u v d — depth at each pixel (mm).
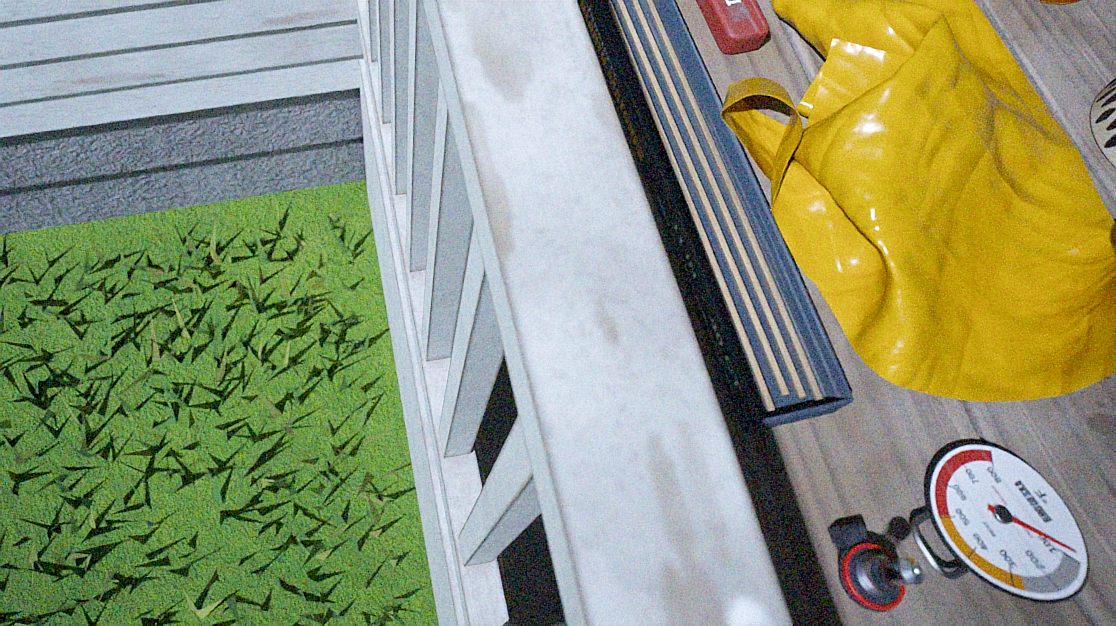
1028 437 447
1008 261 494
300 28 1442
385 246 1520
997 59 570
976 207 489
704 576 306
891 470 438
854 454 442
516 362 361
